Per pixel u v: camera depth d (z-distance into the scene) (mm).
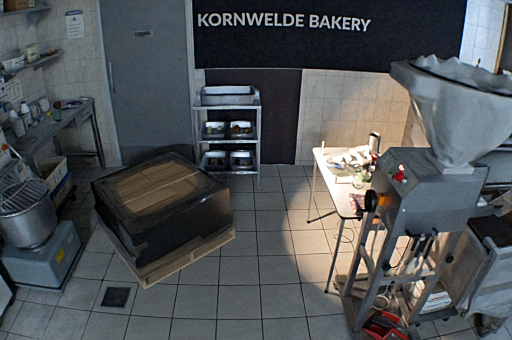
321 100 3420
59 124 2602
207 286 2248
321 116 3513
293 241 2671
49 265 1898
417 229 1337
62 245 2096
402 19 2939
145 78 3249
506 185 1747
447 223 1330
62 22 2877
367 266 1630
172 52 3125
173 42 3074
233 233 2675
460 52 3087
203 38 3044
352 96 3398
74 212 2956
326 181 2118
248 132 3146
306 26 3001
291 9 2916
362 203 1889
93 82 3236
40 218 1877
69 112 2872
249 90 3172
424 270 1891
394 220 1319
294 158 3752
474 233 1422
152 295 2153
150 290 2192
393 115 3512
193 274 2346
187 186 2503
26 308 1917
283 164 3801
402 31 3004
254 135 3200
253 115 3484
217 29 3004
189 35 3031
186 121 3511
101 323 1906
